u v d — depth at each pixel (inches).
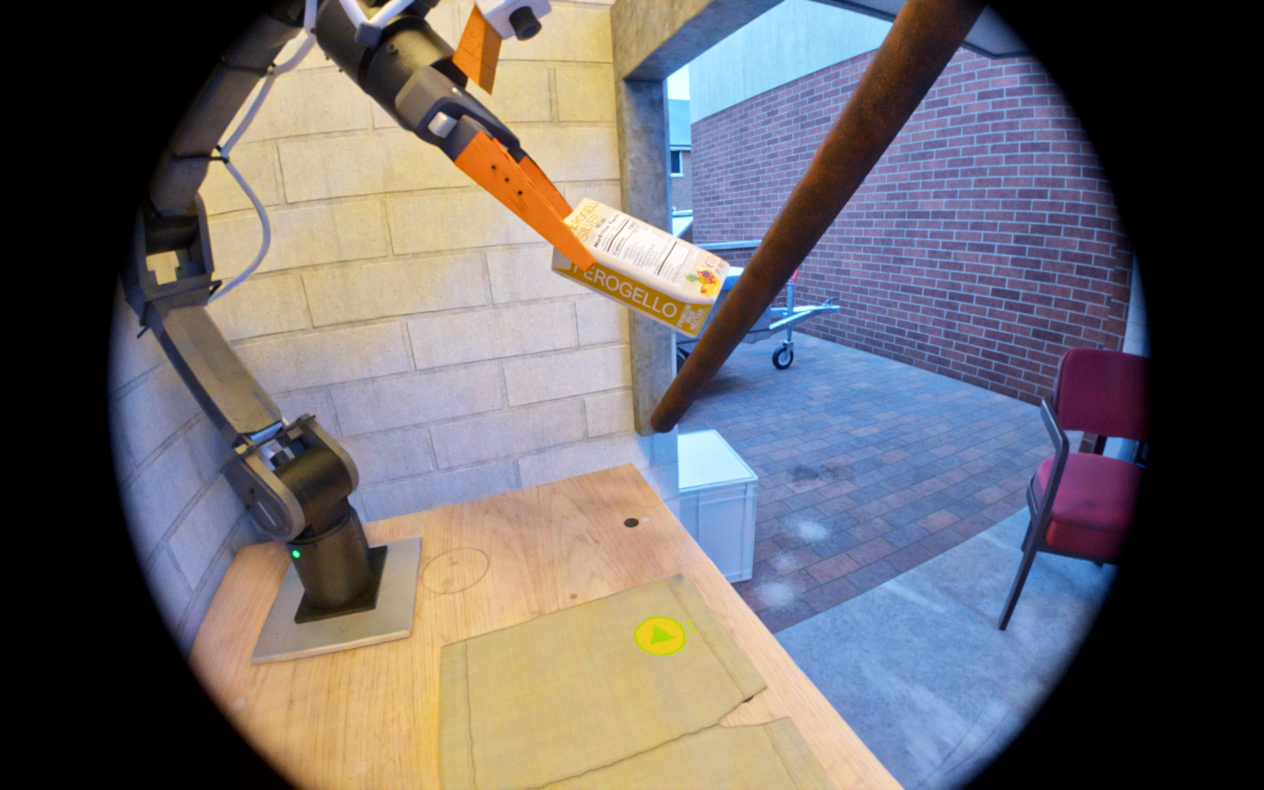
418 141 20.35
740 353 172.13
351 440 23.17
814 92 162.26
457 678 13.71
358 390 22.62
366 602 16.33
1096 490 44.52
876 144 10.39
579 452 28.19
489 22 9.25
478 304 23.55
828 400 123.40
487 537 20.88
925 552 64.68
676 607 16.25
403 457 24.43
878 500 78.43
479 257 22.90
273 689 12.93
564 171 23.12
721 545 60.48
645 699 12.79
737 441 103.70
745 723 12.00
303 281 20.29
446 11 18.99
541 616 16.16
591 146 23.22
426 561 19.39
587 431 27.97
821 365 152.73
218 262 18.64
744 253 188.54
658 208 24.26
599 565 18.75
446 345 23.57
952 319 129.80
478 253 22.83
